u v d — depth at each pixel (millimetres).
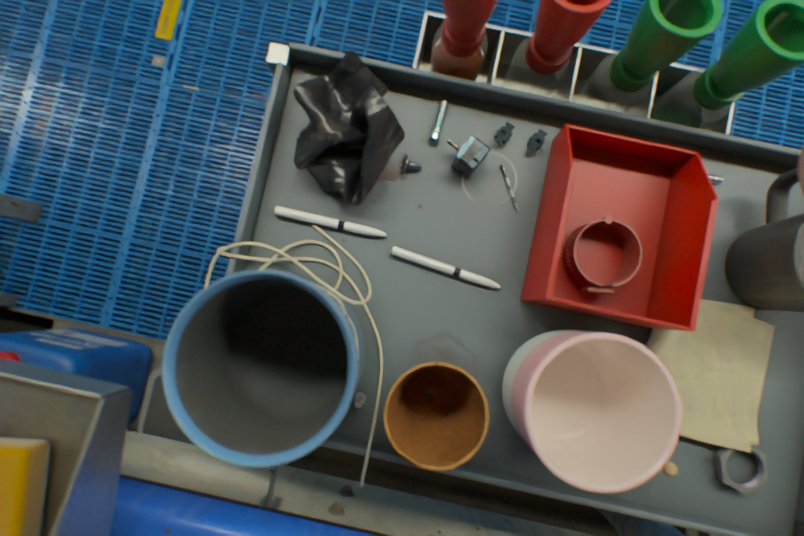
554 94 628
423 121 545
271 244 535
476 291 531
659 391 423
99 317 1392
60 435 345
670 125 513
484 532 619
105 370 1142
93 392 342
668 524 537
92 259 1385
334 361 514
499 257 534
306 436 394
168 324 1367
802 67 1426
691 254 466
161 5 1432
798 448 519
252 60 1420
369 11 1438
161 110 1412
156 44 1448
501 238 535
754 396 521
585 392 515
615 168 537
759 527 514
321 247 535
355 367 365
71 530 334
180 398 372
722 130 562
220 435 385
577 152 538
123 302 1371
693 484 517
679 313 464
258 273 371
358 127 520
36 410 346
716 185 539
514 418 445
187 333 385
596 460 457
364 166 480
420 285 532
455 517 646
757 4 1435
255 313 505
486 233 536
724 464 504
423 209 538
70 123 1407
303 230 536
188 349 395
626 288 527
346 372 504
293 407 500
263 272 371
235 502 530
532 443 399
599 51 561
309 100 474
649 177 536
